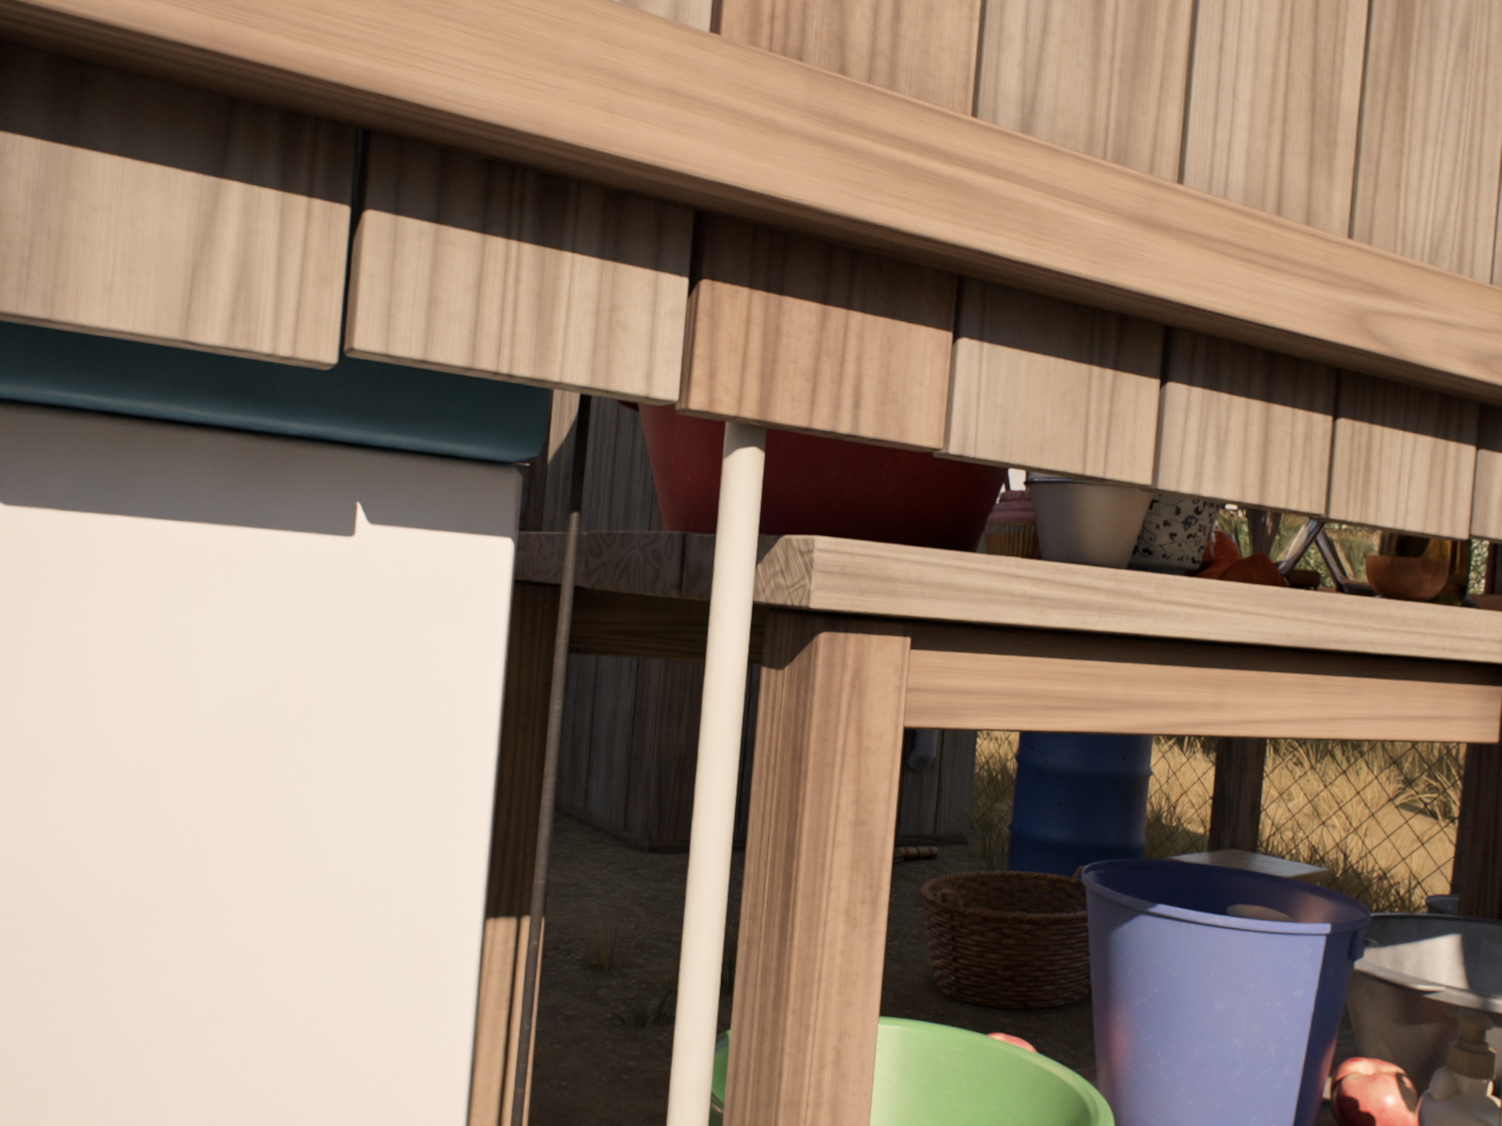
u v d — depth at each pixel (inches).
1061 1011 106.57
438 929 25.19
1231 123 29.70
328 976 24.20
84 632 21.96
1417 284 30.49
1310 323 28.71
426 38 18.95
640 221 22.63
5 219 17.98
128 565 22.25
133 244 18.77
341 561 23.99
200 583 22.82
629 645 46.99
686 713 156.61
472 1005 25.65
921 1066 48.12
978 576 28.45
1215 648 33.82
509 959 44.22
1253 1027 47.64
